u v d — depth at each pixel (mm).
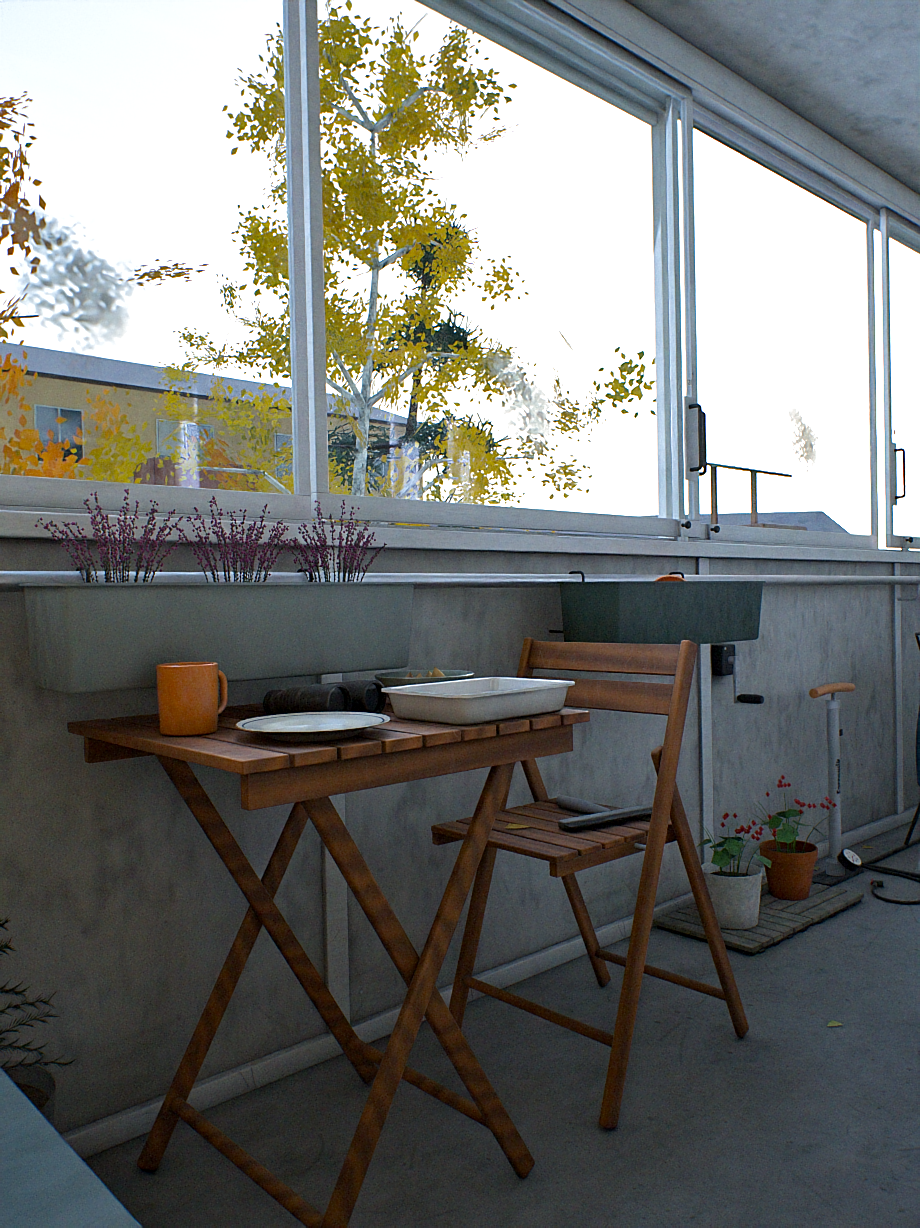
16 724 1474
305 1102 1685
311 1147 1545
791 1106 1637
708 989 1907
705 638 2255
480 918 1918
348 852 1222
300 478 1896
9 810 1466
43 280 1570
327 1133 1585
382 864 1954
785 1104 1644
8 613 1466
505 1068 1792
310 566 1591
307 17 1845
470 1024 1982
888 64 2797
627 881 2499
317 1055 1824
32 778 1490
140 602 1312
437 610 2057
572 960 2322
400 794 1986
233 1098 1704
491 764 1337
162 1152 1489
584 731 2384
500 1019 2003
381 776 1206
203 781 1686
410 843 2004
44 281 1571
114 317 1650
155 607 1327
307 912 1831
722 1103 1652
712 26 2593
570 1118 1615
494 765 1341
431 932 1302
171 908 1644
